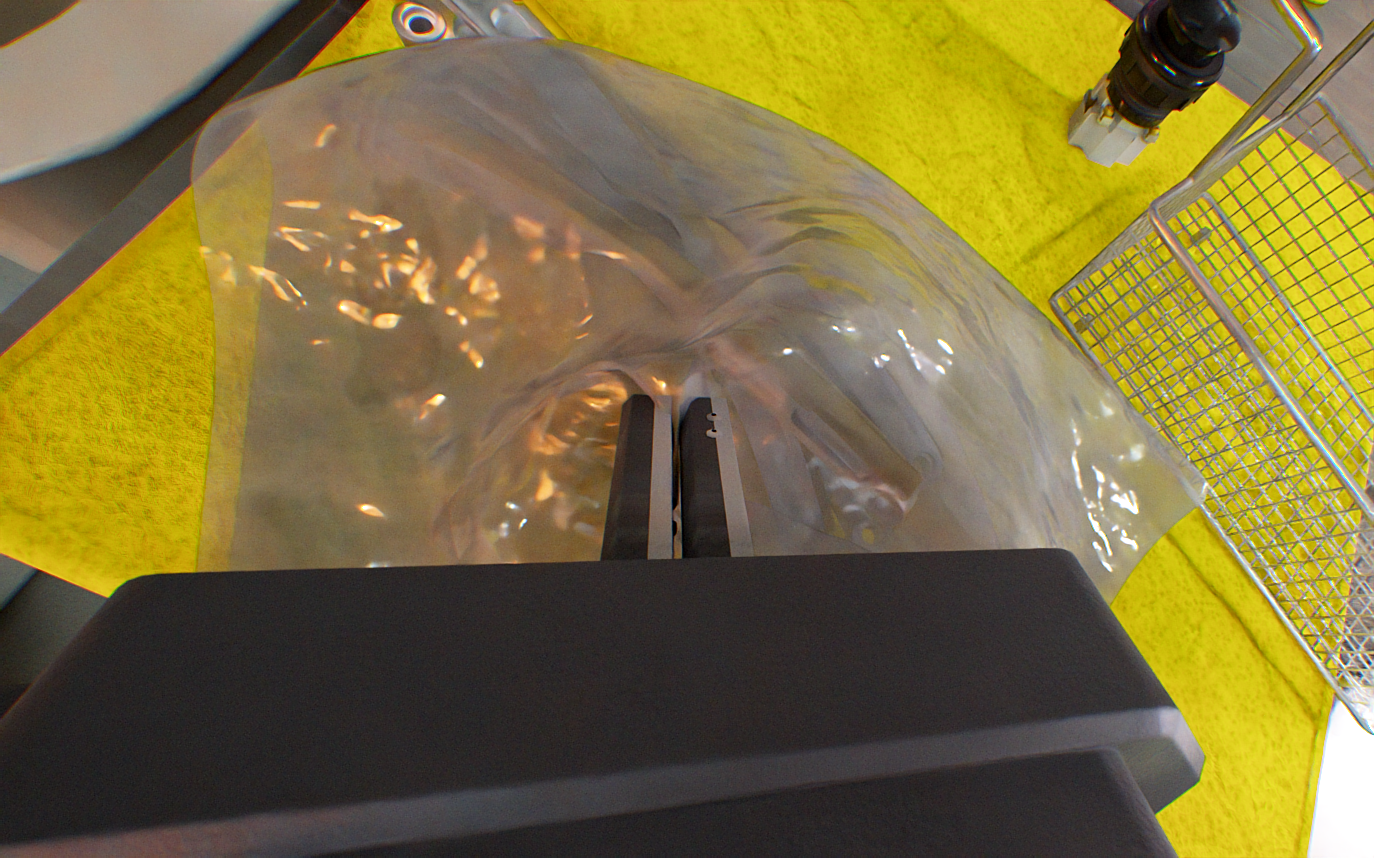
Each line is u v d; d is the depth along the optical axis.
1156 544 0.225
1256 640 0.228
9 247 0.313
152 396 0.155
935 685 0.053
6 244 0.301
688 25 0.220
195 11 0.189
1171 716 0.056
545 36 0.151
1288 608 0.235
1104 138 0.247
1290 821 0.215
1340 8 0.333
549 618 0.051
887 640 0.056
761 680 0.050
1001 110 0.251
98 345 0.155
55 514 0.145
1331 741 0.230
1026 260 0.238
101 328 0.156
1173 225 0.262
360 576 0.051
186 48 0.186
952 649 0.056
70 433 0.150
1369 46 0.333
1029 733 0.052
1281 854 0.212
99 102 0.177
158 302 0.160
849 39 0.238
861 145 0.229
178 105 0.185
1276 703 0.224
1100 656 0.059
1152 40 0.211
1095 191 0.255
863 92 0.234
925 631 0.058
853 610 0.058
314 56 0.186
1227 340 0.256
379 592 0.050
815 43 0.233
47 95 0.174
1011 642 0.058
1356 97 0.320
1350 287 0.284
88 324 0.155
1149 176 0.265
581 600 0.053
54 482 0.147
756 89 0.222
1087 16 0.276
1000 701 0.053
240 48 0.192
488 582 0.053
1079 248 0.246
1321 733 0.227
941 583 0.063
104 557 0.145
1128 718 0.055
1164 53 0.211
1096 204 0.253
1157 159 0.268
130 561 0.147
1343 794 0.226
